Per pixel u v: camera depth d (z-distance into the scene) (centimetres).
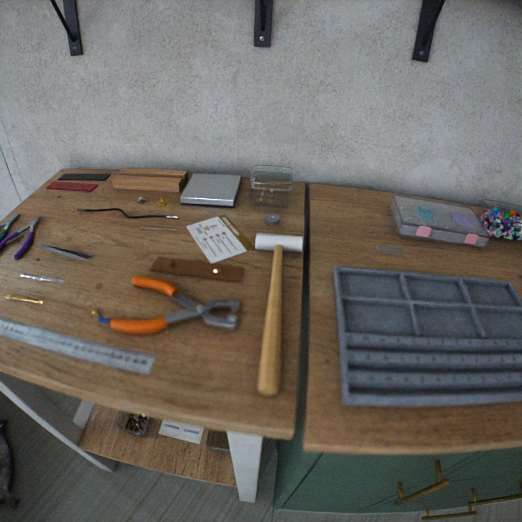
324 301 40.8
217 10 47.6
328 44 49.7
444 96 52.1
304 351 49.4
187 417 28.6
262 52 51.9
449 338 34.8
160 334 35.7
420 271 45.9
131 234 50.0
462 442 26.2
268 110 58.9
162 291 40.3
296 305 40.1
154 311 38.3
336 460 33.5
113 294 39.9
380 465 34.3
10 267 42.4
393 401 29.3
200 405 29.5
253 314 38.8
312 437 27.4
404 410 29.4
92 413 76.6
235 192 58.1
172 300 39.8
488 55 45.4
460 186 63.3
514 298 40.9
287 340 36.0
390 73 51.3
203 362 33.3
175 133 63.8
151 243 48.4
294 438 46.1
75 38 50.9
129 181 60.1
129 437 72.9
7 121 63.8
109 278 42.1
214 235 50.5
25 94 59.2
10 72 55.6
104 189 61.2
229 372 32.5
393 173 64.0
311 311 39.5
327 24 47.4
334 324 38.0
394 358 32.8
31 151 69.1
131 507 80.1
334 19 46.7
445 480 29.2
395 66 50.3
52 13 47.6
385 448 26.5
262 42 50.3
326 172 66.0
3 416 95.2
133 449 70.6
